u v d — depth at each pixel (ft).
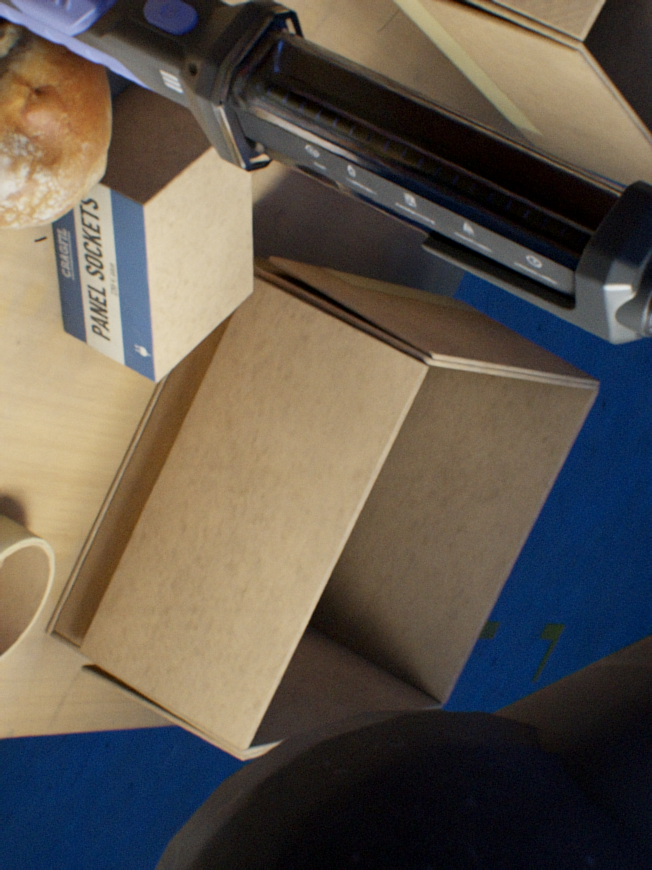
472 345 4.179
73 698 4.350
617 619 19.644
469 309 4.733
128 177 3.334
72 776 11.416
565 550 17.206
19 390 3.633
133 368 3.600
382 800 0.304
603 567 18.407
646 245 2.321
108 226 3.383
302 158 2.555
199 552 3.959
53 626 4.104
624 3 4.776
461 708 16.819
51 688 4.247
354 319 3.873
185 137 3.395
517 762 0.312
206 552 3.954
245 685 3.924
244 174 3.508
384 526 4.888
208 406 3.955
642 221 2.322
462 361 3.947
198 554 3.960
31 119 3.007
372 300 4.073
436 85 4.445
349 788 0.307
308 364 3.885
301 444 3.888
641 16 4.758
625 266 2.313
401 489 4.874
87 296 3.546
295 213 4.181
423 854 0.295
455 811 0.301
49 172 3.034
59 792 11.373
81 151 3.060
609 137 4.237
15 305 3.502
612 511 17.831
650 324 2.360
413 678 4.850
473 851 0.296
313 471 3.880
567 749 0.320
